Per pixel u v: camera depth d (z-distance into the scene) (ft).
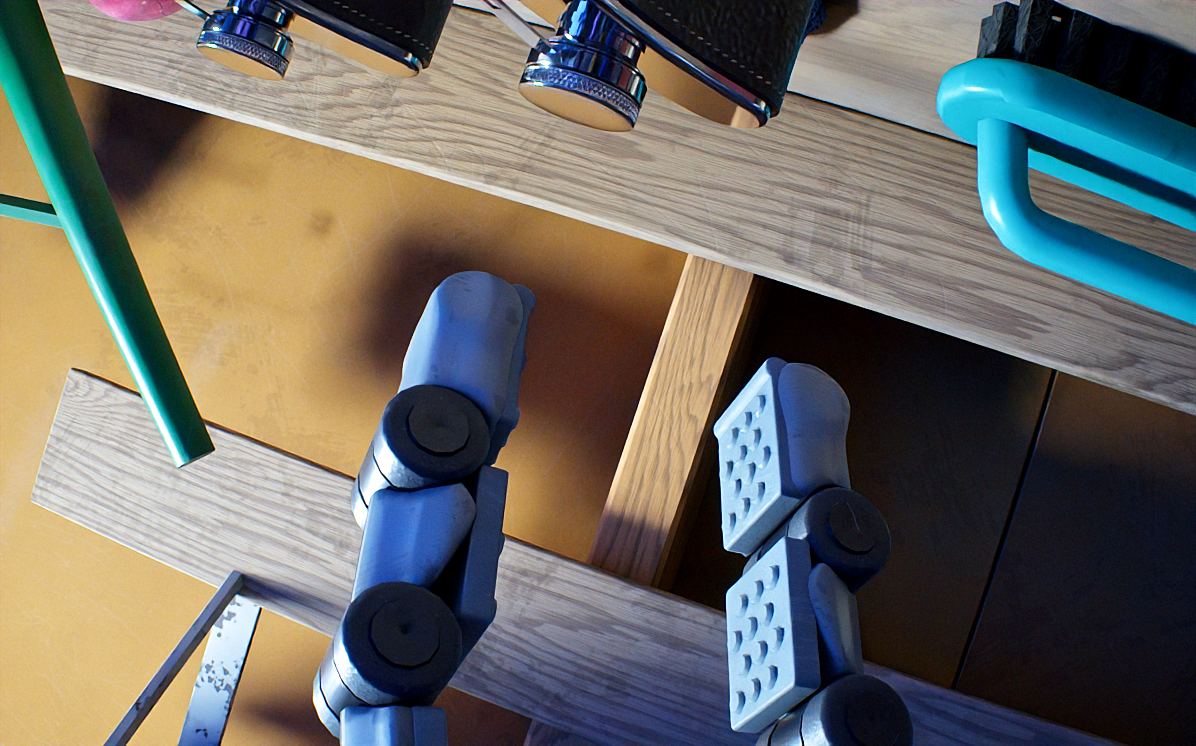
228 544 2.043
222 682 2.068
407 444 0.447
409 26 1.013
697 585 2.244
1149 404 2.123
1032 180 1.850
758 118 0.839
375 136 2.068
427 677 0.397
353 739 0.396
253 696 2.382
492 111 2.033
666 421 2.000
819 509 0.500
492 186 2.018
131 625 2.452
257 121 2.121
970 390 2.191
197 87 2.149
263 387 2.454
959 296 1.852
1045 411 2.162
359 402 2.410
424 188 2.437
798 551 0.488
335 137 2.082
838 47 1.678
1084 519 2.123
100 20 2.212
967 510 2.167
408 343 2.405
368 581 0.432
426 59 1.037
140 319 1.551
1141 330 1.791
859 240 1.892
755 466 0.533
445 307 0.493
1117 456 2.124
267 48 0.948
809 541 0.492
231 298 2.491
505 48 2.042
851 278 1.888
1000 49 1.334
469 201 2.416
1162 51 1.277
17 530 2.531
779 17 0.821
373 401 2.405
